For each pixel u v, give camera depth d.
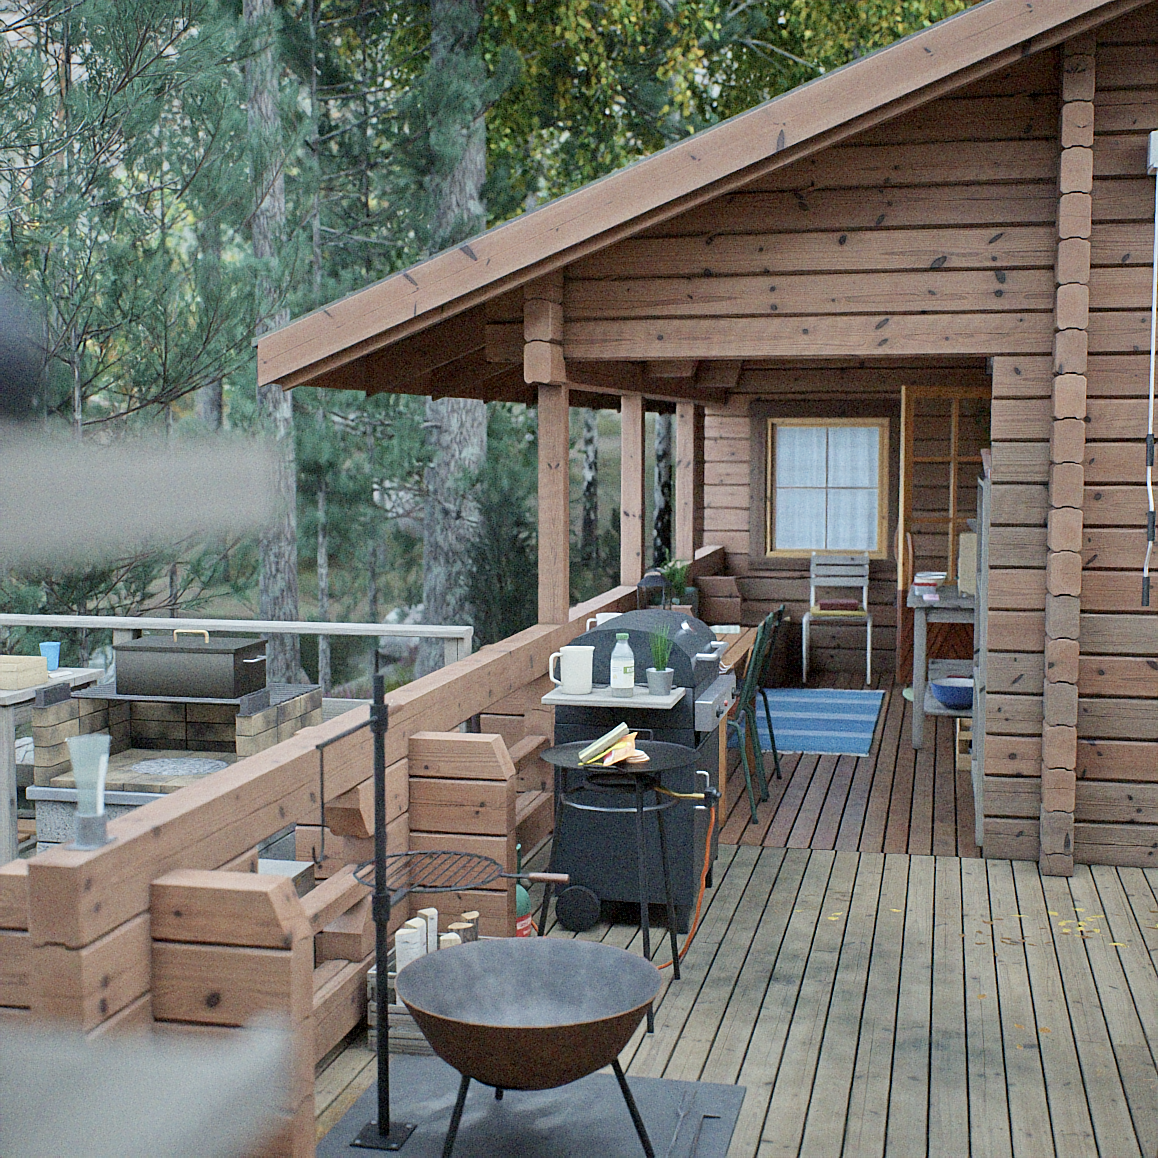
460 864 4.822
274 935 3.208
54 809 5.494
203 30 8.940
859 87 5.813
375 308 6.285
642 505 8.494
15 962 3.342
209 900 3.232
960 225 6.287
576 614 7.168
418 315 6.259
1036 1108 4.064
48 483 0.444
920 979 5.031
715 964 5.171
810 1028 4.615
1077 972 5.094
